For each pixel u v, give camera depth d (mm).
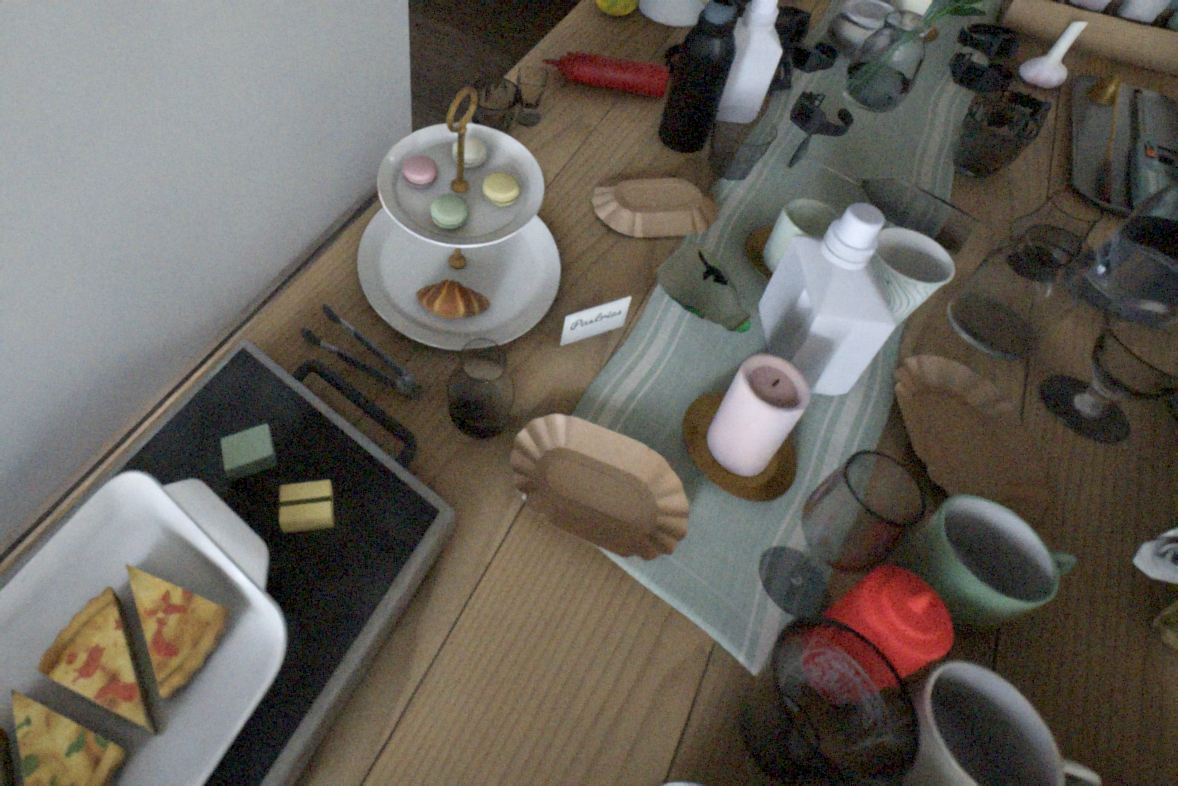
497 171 872
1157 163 995
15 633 595
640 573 669
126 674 552
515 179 833
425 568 648
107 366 780
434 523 657
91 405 783
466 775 569
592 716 593
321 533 651
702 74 995
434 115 2305
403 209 831
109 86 643
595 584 665
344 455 705
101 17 609
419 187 850
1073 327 842
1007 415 752
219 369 786
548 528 703
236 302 936
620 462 743
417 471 750
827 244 731
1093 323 845
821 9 1375
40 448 744
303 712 554
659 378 816
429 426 786
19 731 528
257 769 530
